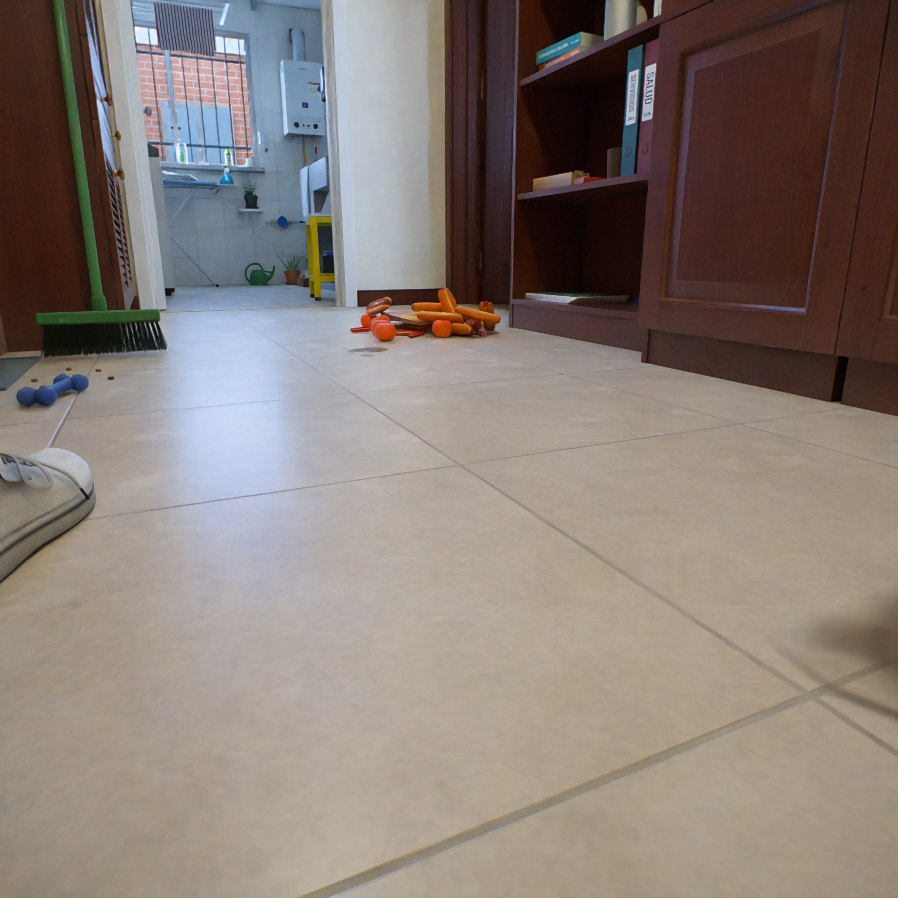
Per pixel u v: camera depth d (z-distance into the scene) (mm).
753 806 277
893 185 902
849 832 264
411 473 711
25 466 536
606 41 1603
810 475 701
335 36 2801
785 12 1018
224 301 3601
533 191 2062
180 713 336
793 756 305
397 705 342
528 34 1952
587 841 261
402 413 986
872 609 433
